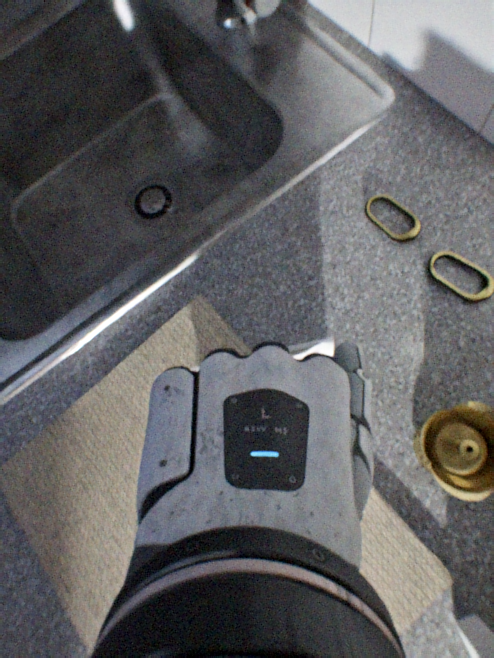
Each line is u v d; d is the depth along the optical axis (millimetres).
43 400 380
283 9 456
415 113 394
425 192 369
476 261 344
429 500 302
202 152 635
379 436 320
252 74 440
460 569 286
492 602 278
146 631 62
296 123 412
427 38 356
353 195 381
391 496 307
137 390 361
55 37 540
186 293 384
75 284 609
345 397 151
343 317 351
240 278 379
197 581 69
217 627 58
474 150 372
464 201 361
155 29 574
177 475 119
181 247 396
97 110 646
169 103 675
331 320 352
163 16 526
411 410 321
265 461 120
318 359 164
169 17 511
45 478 354
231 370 157
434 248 354
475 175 365
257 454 122
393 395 326
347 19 423
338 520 106
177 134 654
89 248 623
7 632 329
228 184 610
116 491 340
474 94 352
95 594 320
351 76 416
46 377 386
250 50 450
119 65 614
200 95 591
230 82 477
